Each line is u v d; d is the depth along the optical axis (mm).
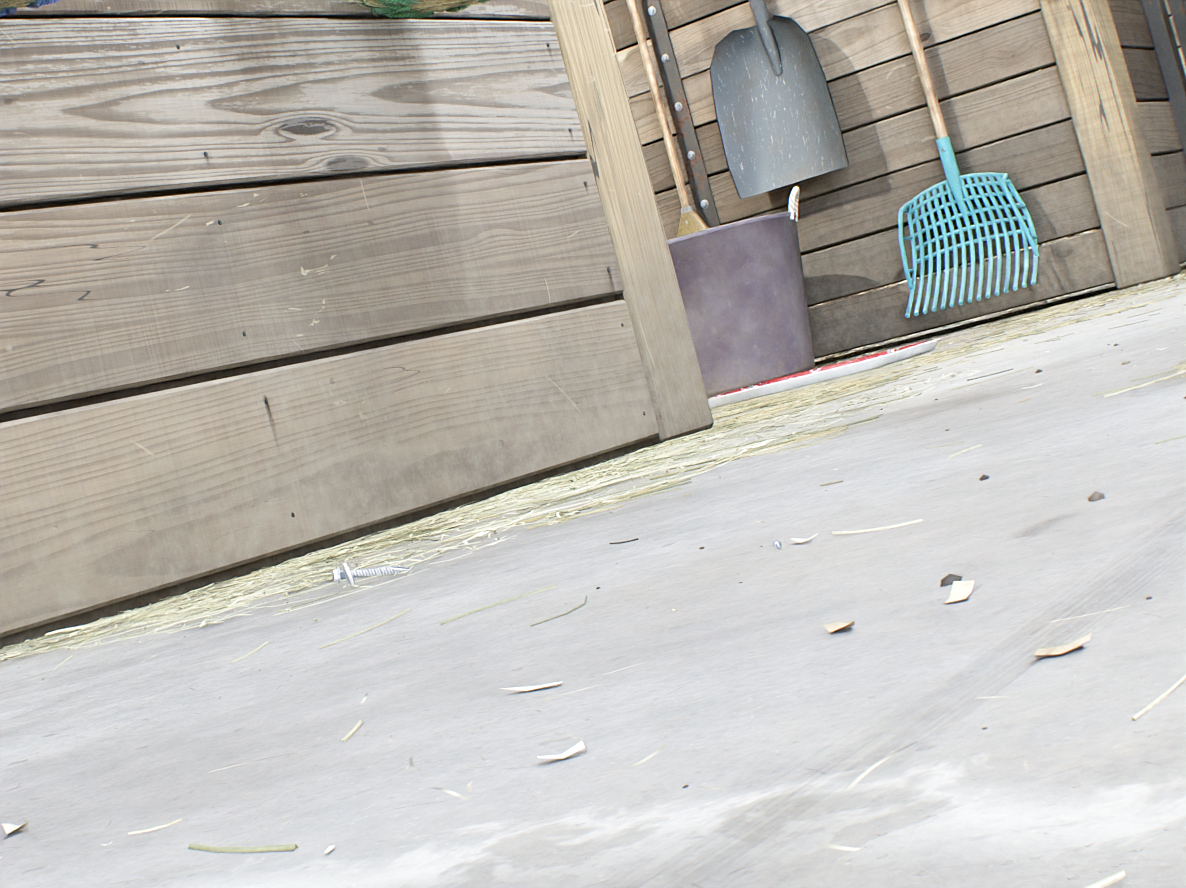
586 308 2422
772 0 4936
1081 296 4614
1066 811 316
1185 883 260
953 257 4717
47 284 1752
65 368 1749
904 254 4704
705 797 408
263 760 629
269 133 2030
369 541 1866
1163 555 548
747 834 366
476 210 2282
